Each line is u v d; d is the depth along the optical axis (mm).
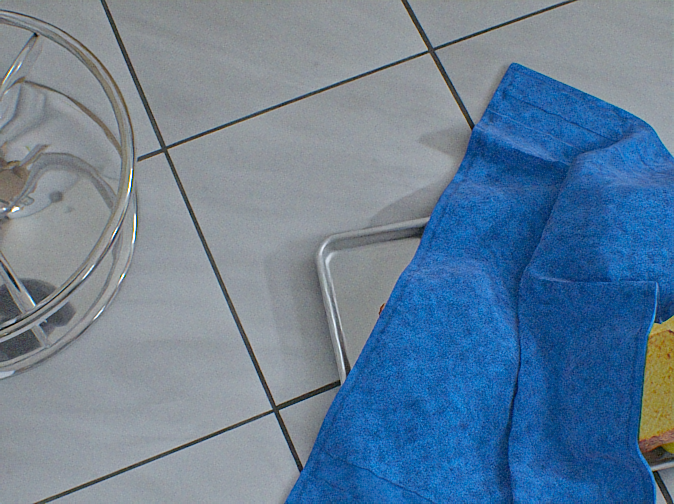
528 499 1224
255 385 1301
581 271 1292
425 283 1303
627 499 1236
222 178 1393
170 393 1297
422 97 1433
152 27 1470
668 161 1395
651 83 1443
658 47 1462
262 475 1264
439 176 1394
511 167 1390
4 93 1314
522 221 1350
